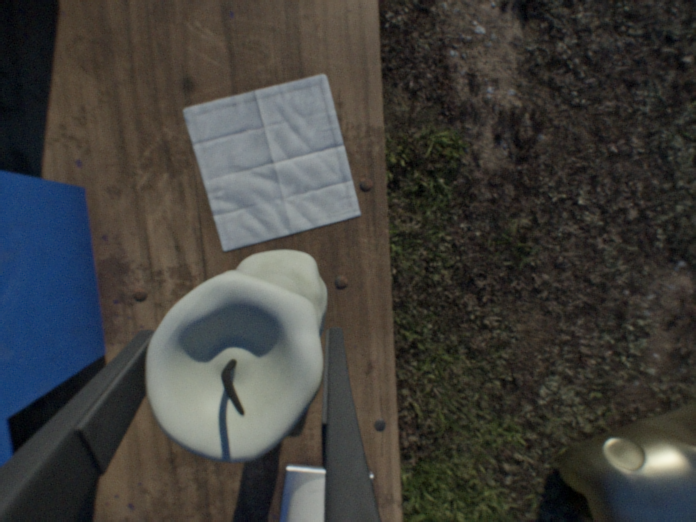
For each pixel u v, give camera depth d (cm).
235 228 41.5
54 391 42.1
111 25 38.7
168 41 39.2
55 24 38.4
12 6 38.0
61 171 39.8
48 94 39.0
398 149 98.4
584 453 101.3
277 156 40.9
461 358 105.6
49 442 6.6
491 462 107.2
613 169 103.0
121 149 40.0
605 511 95.8
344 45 40.3
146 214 40.8
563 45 98.1
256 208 41.3
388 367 44.2
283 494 44.0
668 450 93.1
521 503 111.2
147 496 44.0
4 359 27.4
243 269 17.4
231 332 9.3
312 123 40.8
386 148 98.2
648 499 89.6
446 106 98.3
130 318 41.8
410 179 99.2
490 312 104.4
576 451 103.3
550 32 97.9
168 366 8.8
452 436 106.7
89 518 43.9
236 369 9.3
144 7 38.7
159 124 40.0
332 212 41.9
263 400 9.1
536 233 101.2
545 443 109.6
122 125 39.7
